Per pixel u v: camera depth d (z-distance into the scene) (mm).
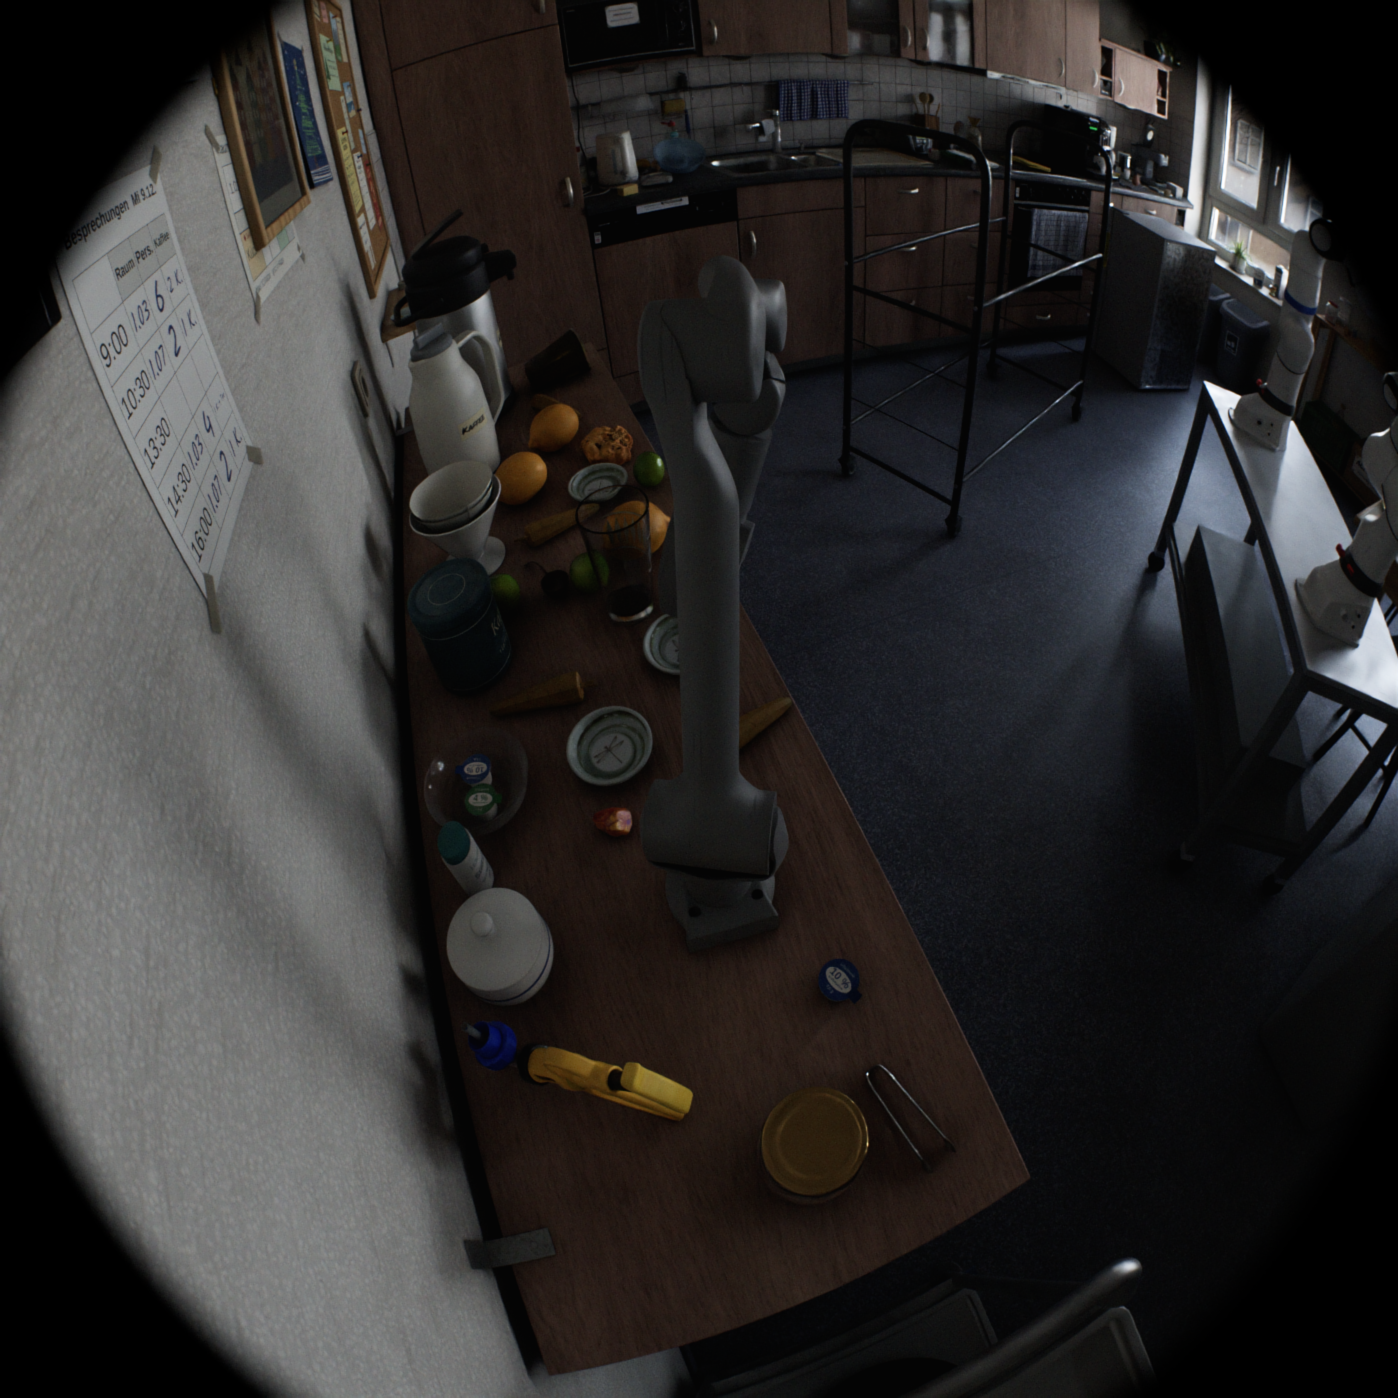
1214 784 1381
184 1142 201
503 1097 564
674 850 577
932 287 2857
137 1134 171
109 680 255
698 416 436
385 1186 372
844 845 692
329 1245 272
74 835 200
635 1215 495
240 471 482
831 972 593
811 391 2967
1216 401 1528
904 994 594
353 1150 356
